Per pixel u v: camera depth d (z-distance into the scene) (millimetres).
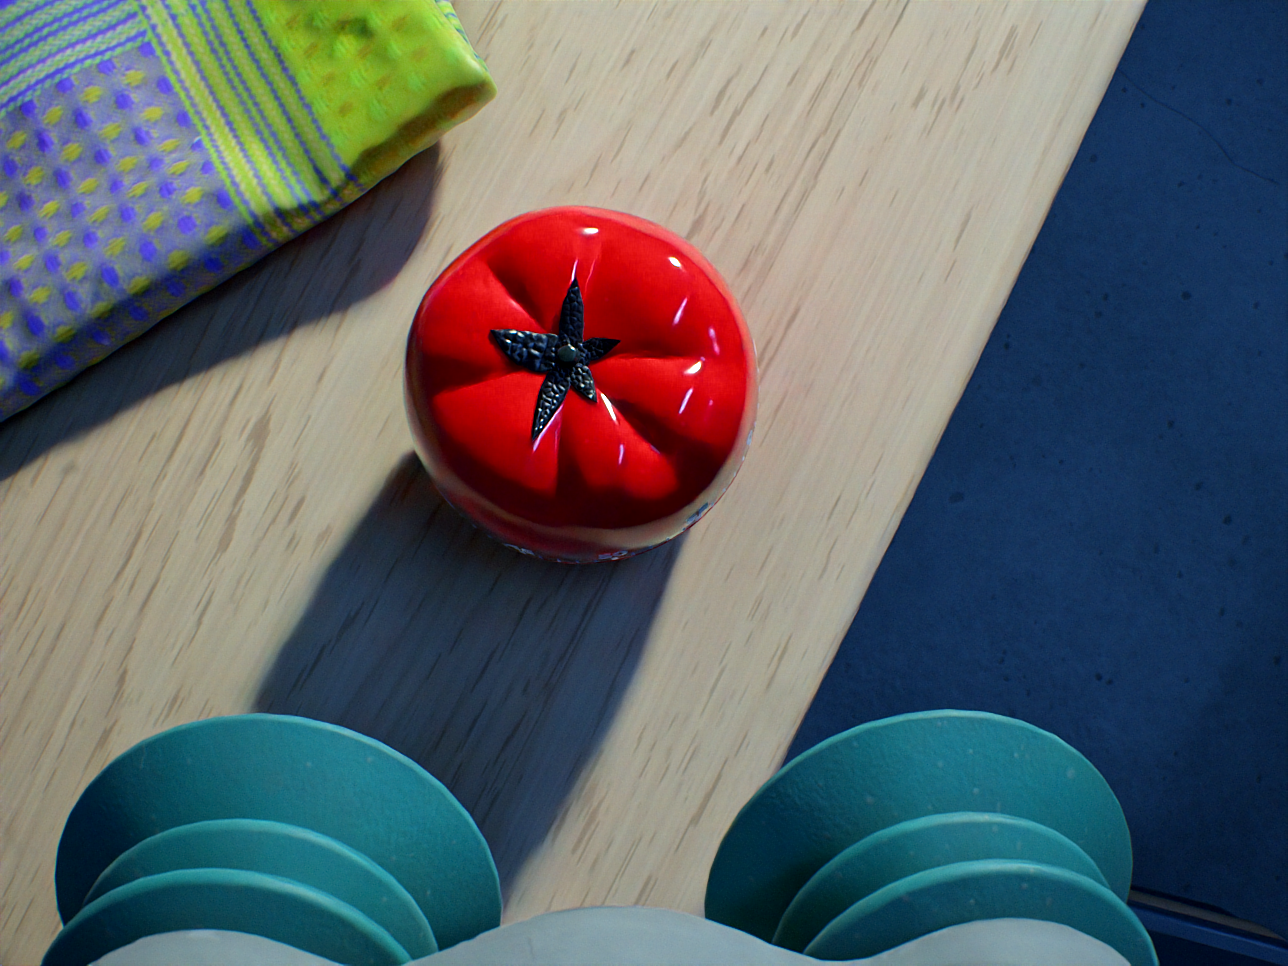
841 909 82
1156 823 1073
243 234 250
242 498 259
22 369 252
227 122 259
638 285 208
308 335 263
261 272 266
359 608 253
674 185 263
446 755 248
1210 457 1119
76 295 249
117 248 249
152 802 83
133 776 84
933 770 86
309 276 265
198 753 84
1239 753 1077
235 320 265
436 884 87
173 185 251
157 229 249
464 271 214
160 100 263
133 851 79
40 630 257
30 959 246
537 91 269
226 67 263
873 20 266
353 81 249
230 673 253
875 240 259
